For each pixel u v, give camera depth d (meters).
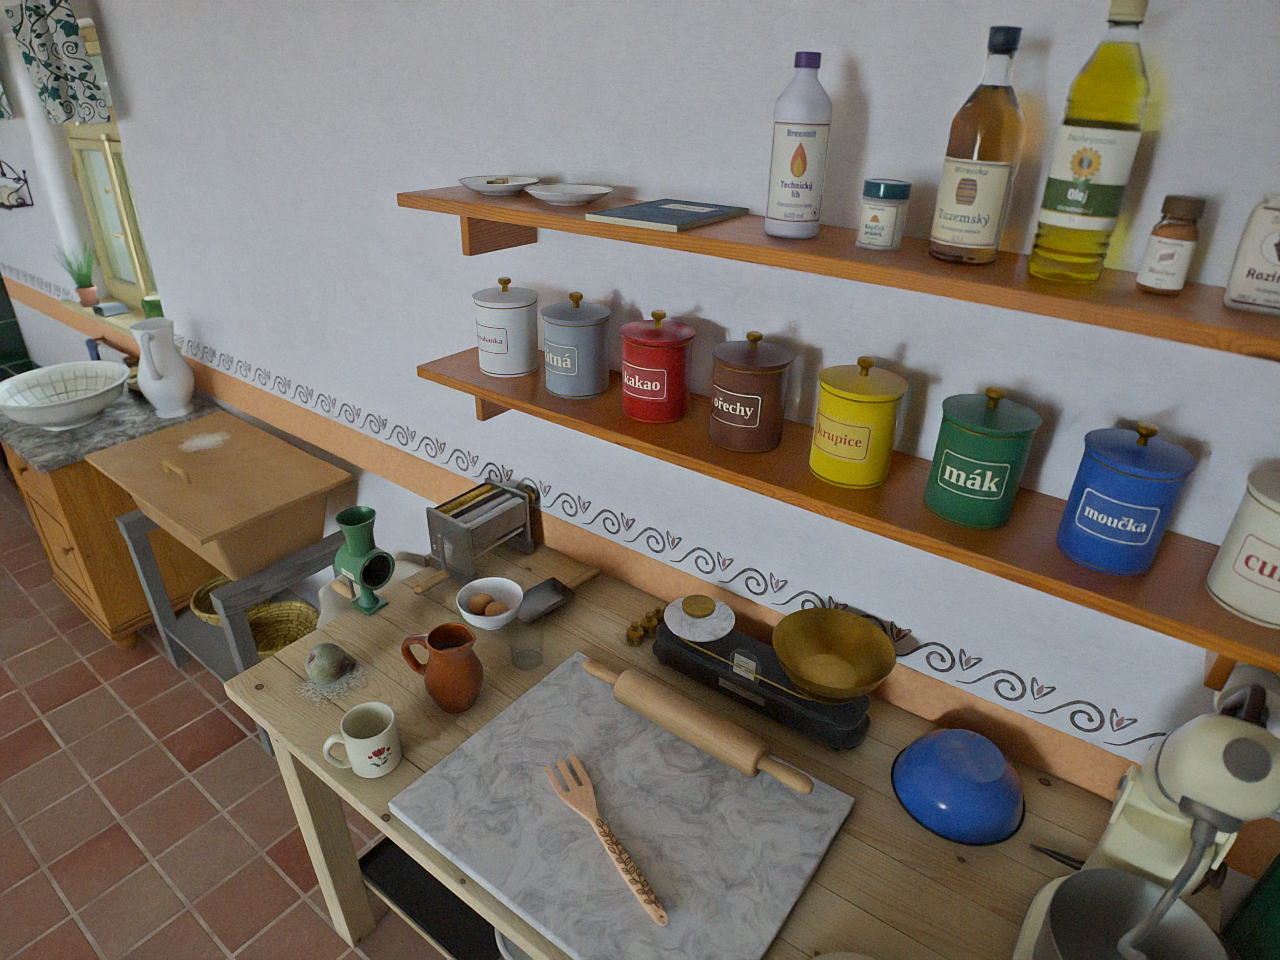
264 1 1.602
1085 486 0.839
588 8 1.147
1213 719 0.689
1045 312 0.737
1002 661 1.152
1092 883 0.851
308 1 1.517
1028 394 0.982
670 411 1.176
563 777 1.119
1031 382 0.974
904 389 0.966
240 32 1.695
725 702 1.302
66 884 1.752
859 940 0.931
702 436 1.150
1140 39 0.767
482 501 1.610
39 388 2.415
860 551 1.233
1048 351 0.947
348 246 1.751
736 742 1.125
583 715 1.240
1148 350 0.878
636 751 1.176
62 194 2.896
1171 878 0.827
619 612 1.516
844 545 1.247
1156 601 0.801
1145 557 0.832
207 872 1.810
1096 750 1.110
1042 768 1.178
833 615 1.271
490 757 1.157
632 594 1.570
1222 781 0.658
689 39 1.071
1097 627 1.042
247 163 1.880
